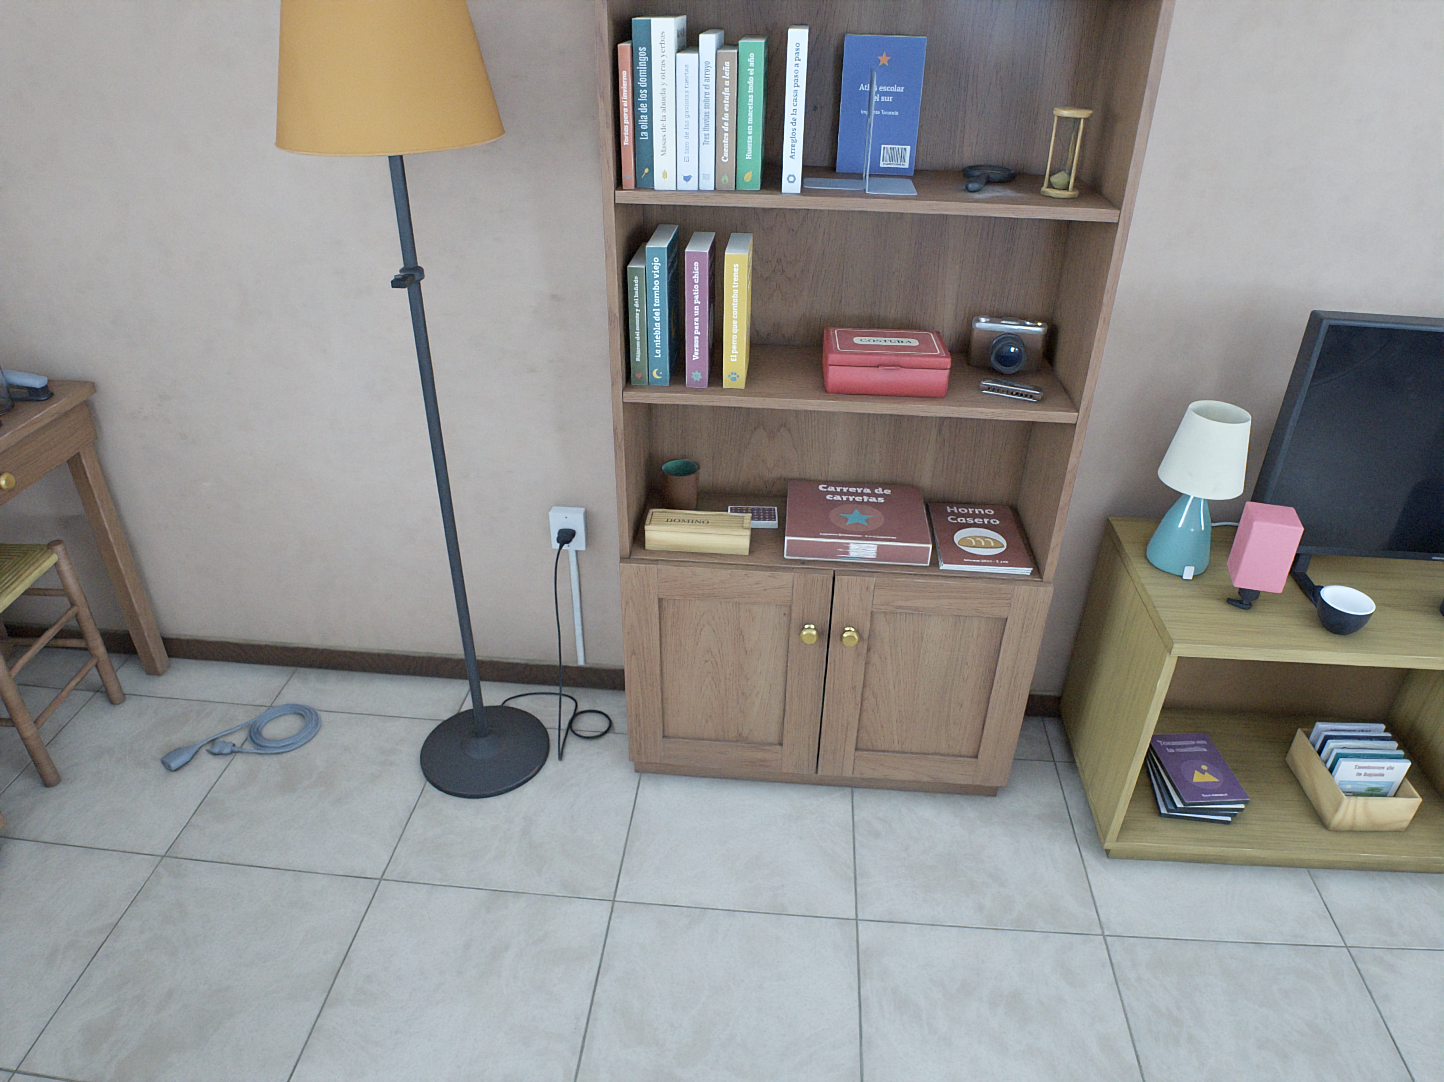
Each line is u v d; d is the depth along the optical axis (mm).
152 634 2243
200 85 1641
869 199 1380
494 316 1823
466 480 2017
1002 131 1552
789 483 1885
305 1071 1465
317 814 1925
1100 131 1464
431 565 2139
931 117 1551
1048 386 1619
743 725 1906
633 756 1964
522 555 2105
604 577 2116
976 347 1674
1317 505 1614
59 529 2180
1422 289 1643
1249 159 1562
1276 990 1601
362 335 1866
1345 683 2041
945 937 1700
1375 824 1793
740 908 1751
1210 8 1453
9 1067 1443
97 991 1567
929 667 1792
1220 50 1483
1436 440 1533
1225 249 1642
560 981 1616
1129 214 1356
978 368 1685
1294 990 1600
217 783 1991
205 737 2110
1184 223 1626
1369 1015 1555
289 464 2033
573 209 1706
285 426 1986
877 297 1715
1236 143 1552
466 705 2221
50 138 1708
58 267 1840
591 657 2237
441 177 1695
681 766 2023
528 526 2064
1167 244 1647
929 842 1889
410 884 1783
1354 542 1644
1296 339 1711
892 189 1434
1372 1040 1516
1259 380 1757
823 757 1922
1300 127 1529
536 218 1719
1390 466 1564
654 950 1672
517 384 1893
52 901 1719
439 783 1987
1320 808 1835
